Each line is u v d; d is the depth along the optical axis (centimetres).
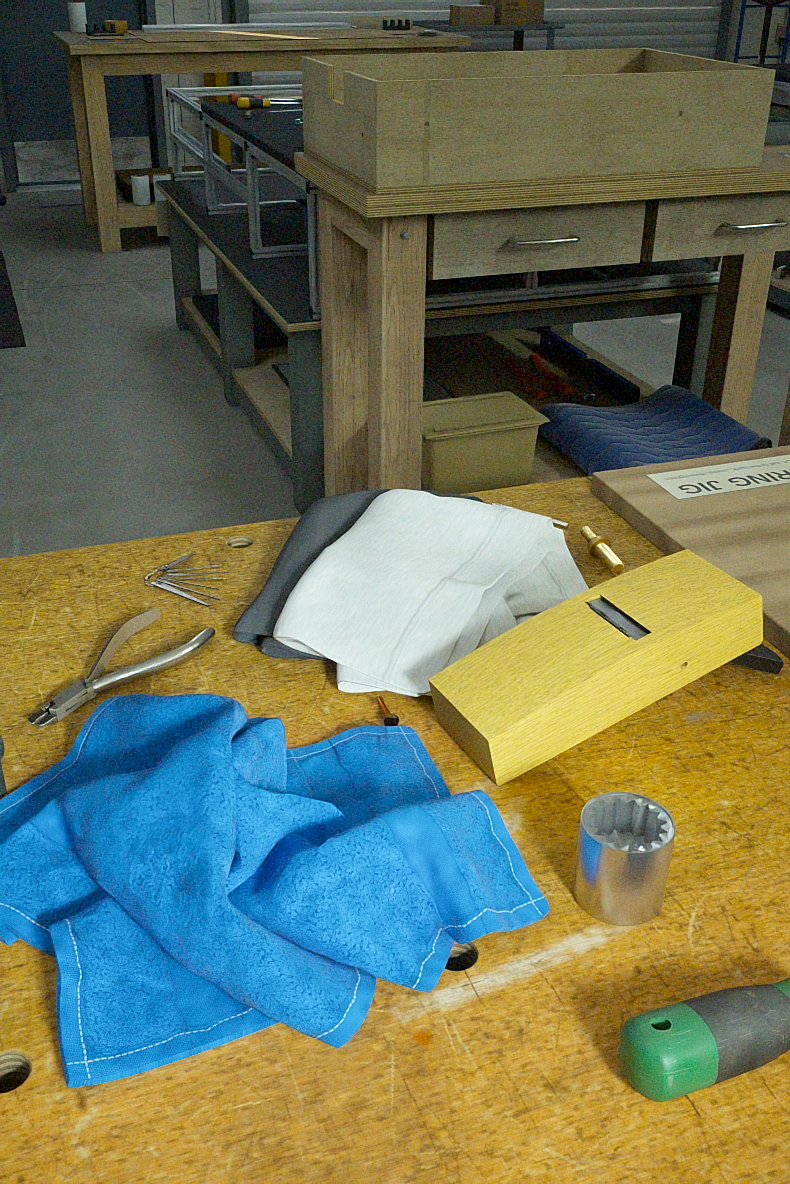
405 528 83.4
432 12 689.6
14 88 651.4
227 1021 50.2
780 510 91.8
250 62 524.0
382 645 73.3
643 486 95.6
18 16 635.8
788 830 61.8
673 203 233.5
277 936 50.5
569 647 66.4
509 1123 46.5
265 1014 49.5
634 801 56.9
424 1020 50.8
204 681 73.5
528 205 218.9
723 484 96.0
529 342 389.3
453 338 392.4
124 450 338.4
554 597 79.5
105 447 340.2
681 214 235.3
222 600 82.4
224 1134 45.9
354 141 215.7
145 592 83.3
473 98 206.4
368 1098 47.4
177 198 394.6
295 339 277.9
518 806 63.3
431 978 51.6
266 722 59.4
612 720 66.6
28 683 73.2
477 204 215.5
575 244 230.7
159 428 353.5
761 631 69.3
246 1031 49.9
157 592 83.3
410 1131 46.1
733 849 60.5
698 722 70.2
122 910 54.2
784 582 81.6
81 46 495.0
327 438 276.0
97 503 307.1
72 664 75.1
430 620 74.5
